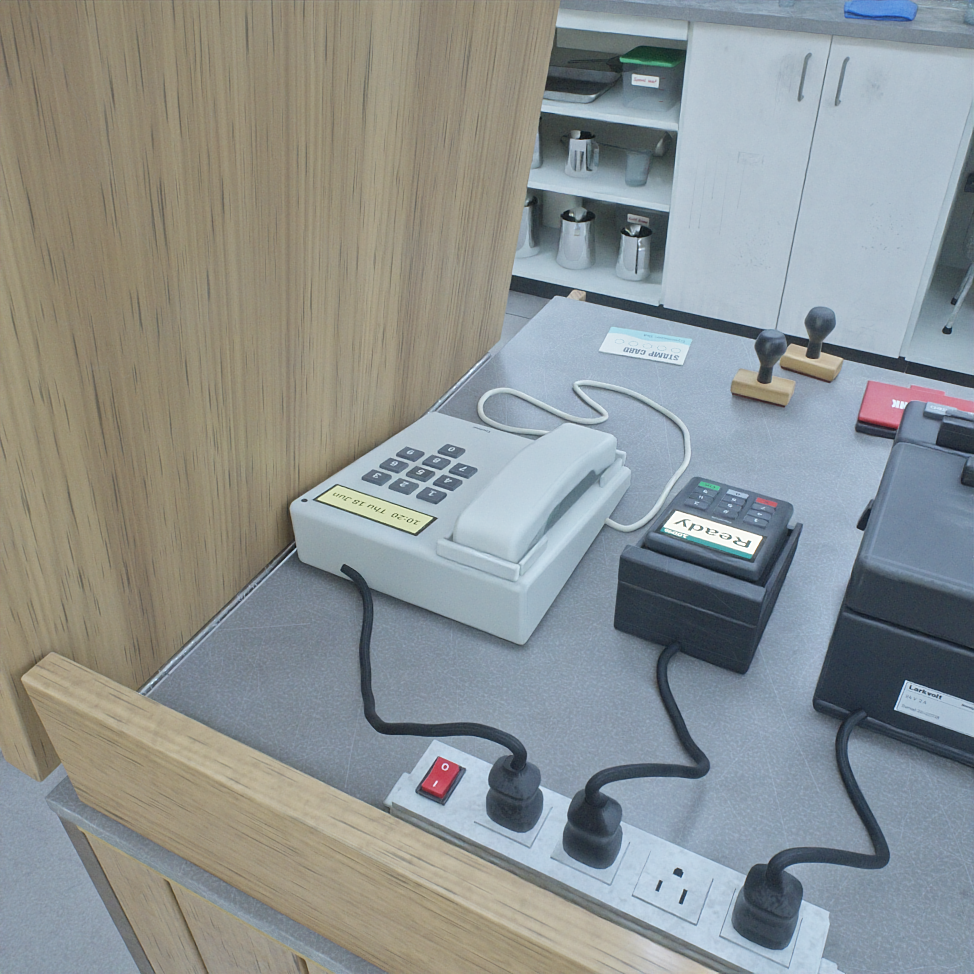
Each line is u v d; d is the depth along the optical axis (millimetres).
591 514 692
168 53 407
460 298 823
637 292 2792
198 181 458
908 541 520
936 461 578
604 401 881
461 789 520
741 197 2463
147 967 673
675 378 912
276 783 431
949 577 497
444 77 632
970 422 585
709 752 572
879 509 544
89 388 451
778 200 2422
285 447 651
